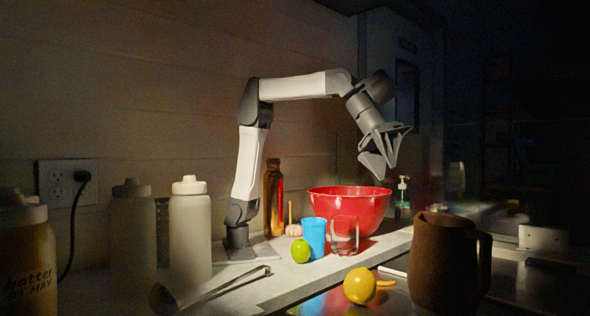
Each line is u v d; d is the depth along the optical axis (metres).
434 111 2.401
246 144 0.886
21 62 0.720
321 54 1.423
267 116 0.898
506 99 3.263
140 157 0.903
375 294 0.699
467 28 2.707
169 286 0.702
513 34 3.806
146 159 0.915
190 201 1.012
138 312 0.589
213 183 1.066
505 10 3.536
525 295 0.691
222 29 1.074
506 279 0.776
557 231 0.918
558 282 0.759
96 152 0.826
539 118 3.765
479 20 2.923
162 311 0.547
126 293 0.667
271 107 0.921
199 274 0.771
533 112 3.803
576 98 3.535
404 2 1.958
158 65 0.931
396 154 0.692
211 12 1.044
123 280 0.733
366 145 0.726
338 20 1.500
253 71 1.168
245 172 0.892
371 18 1.821
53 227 0.767
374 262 0.916
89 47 0.809
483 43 3.017
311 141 1.391
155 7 0.920
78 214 0.803
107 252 0.849
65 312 0.590
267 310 0.644
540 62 5.033
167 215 0.801
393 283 0.747
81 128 0.802
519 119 3.582
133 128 0.887
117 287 0.696
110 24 0.841
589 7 5.076
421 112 2.287
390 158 0.681
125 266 0.822
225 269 0.804
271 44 1.223
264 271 0.792
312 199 1.091
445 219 0.653
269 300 0.647
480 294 0.536
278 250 0.958
